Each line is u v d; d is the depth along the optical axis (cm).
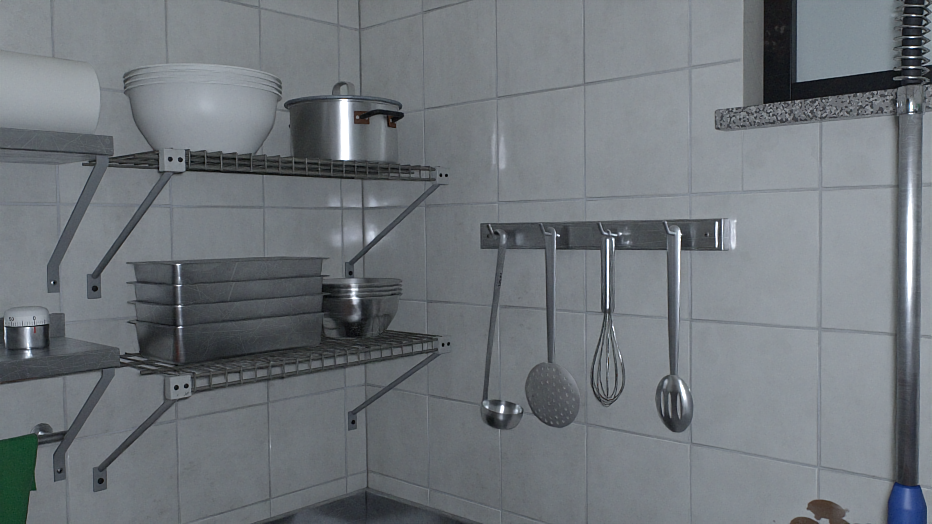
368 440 187.9
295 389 173.4
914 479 74.8
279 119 169.2
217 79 128.8
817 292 117.7
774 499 123.1
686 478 133.0
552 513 152.1
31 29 133.6
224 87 129.4
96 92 122.7
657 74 133.9
